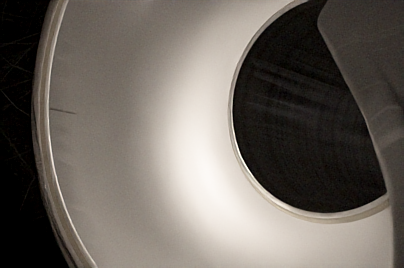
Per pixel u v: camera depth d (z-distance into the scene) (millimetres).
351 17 112
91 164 153
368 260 140
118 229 150
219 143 160
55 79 149
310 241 147
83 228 143
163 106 162
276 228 151
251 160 158
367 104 89
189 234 154
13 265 378
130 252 147
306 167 177
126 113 160
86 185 150
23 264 378
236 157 158
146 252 149
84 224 144
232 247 152
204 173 159
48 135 147
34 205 374
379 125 79
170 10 160
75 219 143
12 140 367
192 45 162
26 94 364
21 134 367
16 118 366
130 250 148
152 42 161
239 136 158
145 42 161
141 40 160
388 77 94
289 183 164
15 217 374
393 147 70
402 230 56
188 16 161
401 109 79
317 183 176
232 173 157
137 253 148
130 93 160
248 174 154
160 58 162
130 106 160
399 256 54
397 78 93
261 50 160
